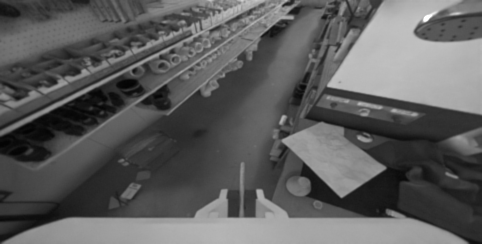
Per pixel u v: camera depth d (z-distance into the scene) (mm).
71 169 1170
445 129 527
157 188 1257
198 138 1601
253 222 82
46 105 675
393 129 605
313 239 71
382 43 363
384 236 73
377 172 522
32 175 982
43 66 745
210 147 1527
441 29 194
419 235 74
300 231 76
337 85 499
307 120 689
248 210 118
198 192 1237
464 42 316
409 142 598
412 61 374
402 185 489
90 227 78
